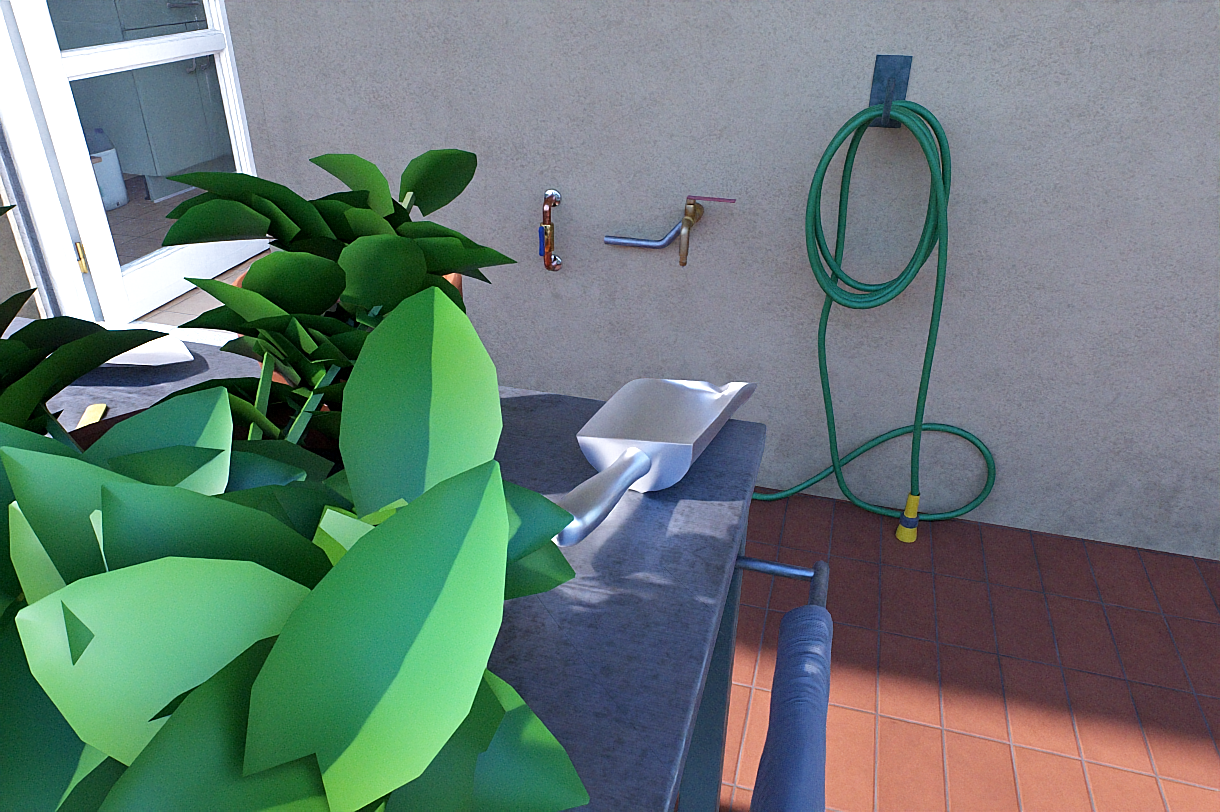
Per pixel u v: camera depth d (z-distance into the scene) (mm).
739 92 1649
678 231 1771
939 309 1622
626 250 1851
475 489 119
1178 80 1463
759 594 1700
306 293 297
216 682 105
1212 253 1564
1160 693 1500
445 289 317
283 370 306
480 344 170
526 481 507
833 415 1840
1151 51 1455
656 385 589
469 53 1753
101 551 143
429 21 1745
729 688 650
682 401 588
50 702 145
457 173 353
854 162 1651
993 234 1644
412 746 109
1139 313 1640
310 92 1882
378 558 110
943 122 1581
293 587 117
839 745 1392
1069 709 1465
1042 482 1839
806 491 2000
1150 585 1743
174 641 116
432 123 1840
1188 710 1470
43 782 144
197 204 322
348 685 111
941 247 1572
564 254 1894
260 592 116
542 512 174
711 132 1696
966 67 1533
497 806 138
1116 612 1673
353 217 322
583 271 1900
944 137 1547
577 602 418
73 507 143
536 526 174
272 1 1814
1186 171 1518
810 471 1973
